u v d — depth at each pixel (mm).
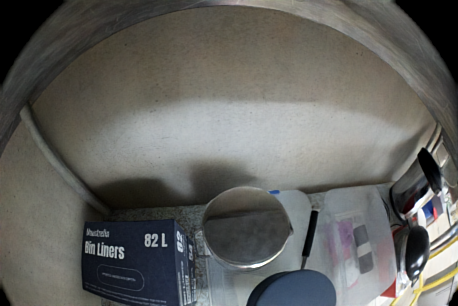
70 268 309
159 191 612
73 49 81
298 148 477
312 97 320
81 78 178
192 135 406
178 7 108
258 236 307
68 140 308
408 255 253
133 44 171
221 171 546
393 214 547
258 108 353
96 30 80
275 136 432
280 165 544
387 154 508
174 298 257
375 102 292
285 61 246
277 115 371
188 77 270
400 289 221
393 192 573
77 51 94
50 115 199
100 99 252
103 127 322
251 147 463
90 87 212
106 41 134
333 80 269
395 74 166
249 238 305
